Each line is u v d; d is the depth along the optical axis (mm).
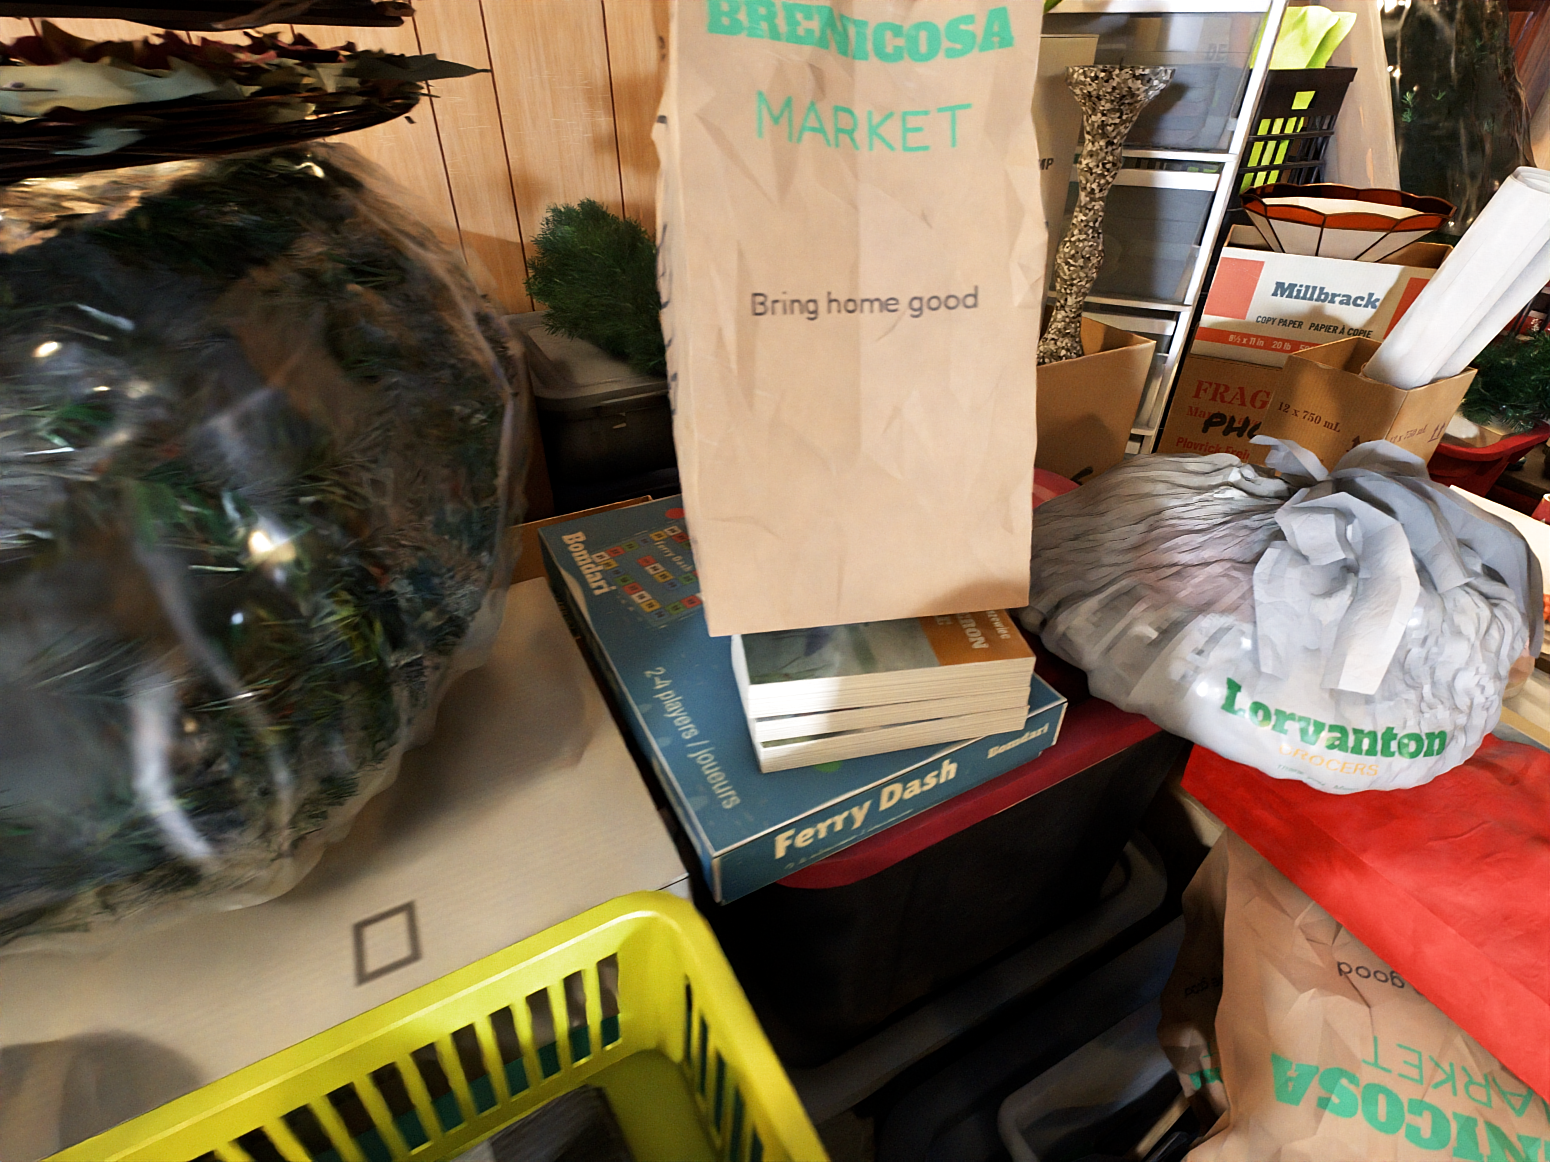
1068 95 998
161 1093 361
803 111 387
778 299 406
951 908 712
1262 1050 532
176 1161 300
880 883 602
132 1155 290
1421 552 516
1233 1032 539
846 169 402
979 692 487
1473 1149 484
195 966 412
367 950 417
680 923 362
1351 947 566
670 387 536
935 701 486
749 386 410
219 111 320
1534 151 2237
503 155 1811
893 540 451
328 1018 388
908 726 491
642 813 488
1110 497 655
